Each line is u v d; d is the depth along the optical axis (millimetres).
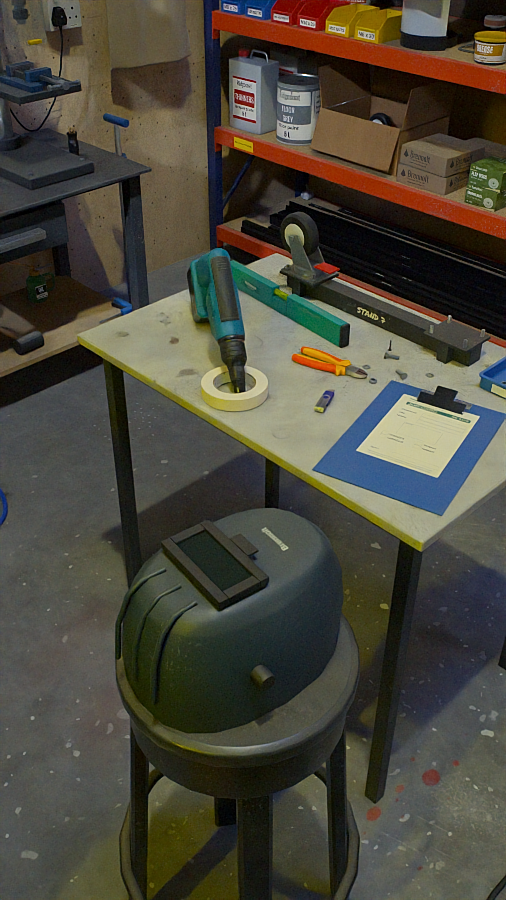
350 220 3997
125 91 3412
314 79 3450
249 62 3488
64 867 1733
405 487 1439
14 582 2361
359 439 1546
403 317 1831
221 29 3427
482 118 3511
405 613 1503
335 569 1162
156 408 3035
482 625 2241
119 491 2099
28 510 2599
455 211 3000
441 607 2291
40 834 1788
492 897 1675
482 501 1434
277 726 1120
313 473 1473
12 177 2741
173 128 3651
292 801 1847
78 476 2730
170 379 1710
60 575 2383
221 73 3703
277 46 3856
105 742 1962
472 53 2863
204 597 1064
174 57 3353
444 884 1707
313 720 1128
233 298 1646
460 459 1500
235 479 2719
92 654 2163
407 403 1638
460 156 3018
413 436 1553
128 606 1104
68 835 1786
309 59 3597
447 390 1636
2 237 2626
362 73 3425
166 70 3503
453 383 1700
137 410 3024
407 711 2030
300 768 1168
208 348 1807
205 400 1640
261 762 1101
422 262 3542
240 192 4082
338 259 3599
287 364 1756
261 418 1603
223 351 1642
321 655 1156
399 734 1980
